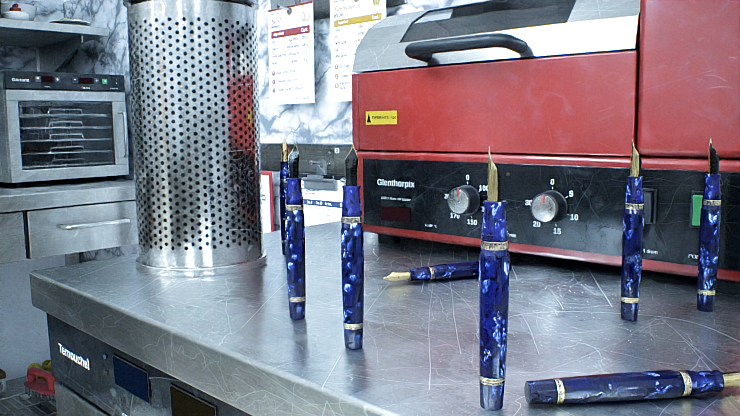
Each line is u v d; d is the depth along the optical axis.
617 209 0.583
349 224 0.411
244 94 0.653
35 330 2.229
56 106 2.064
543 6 0.788
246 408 0.413
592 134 0.594
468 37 0.630
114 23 1.962
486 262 0.318
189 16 0.610
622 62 0.568
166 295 0.565
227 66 0.633
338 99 1.284
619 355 0.403
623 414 0.320
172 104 0.619
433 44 0.657
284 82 1.390
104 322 0.548
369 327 0.470
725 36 0.508
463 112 0.689
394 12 1.209
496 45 0.613
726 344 0.418
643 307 0.509
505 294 0.320
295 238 0.481
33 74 1.676
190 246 0.637
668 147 0.548
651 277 0.610
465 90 0.684
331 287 0.590
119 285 0.603
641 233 0.465
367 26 1.212
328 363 0.398
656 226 0.560
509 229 0.663
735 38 0.503
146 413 0.538
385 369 0.387
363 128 0.790
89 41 2.093
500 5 0.793
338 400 0.352
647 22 0.549
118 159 1.879
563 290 0.567
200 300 0.548
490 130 0.669
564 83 0.608
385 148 0.769
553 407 0.330
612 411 0.323
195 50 0.615
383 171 0.773
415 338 0.444
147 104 0.628
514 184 0.653
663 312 0.494
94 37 1.966
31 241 1.544
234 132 0.645
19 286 2.178
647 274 0.623
